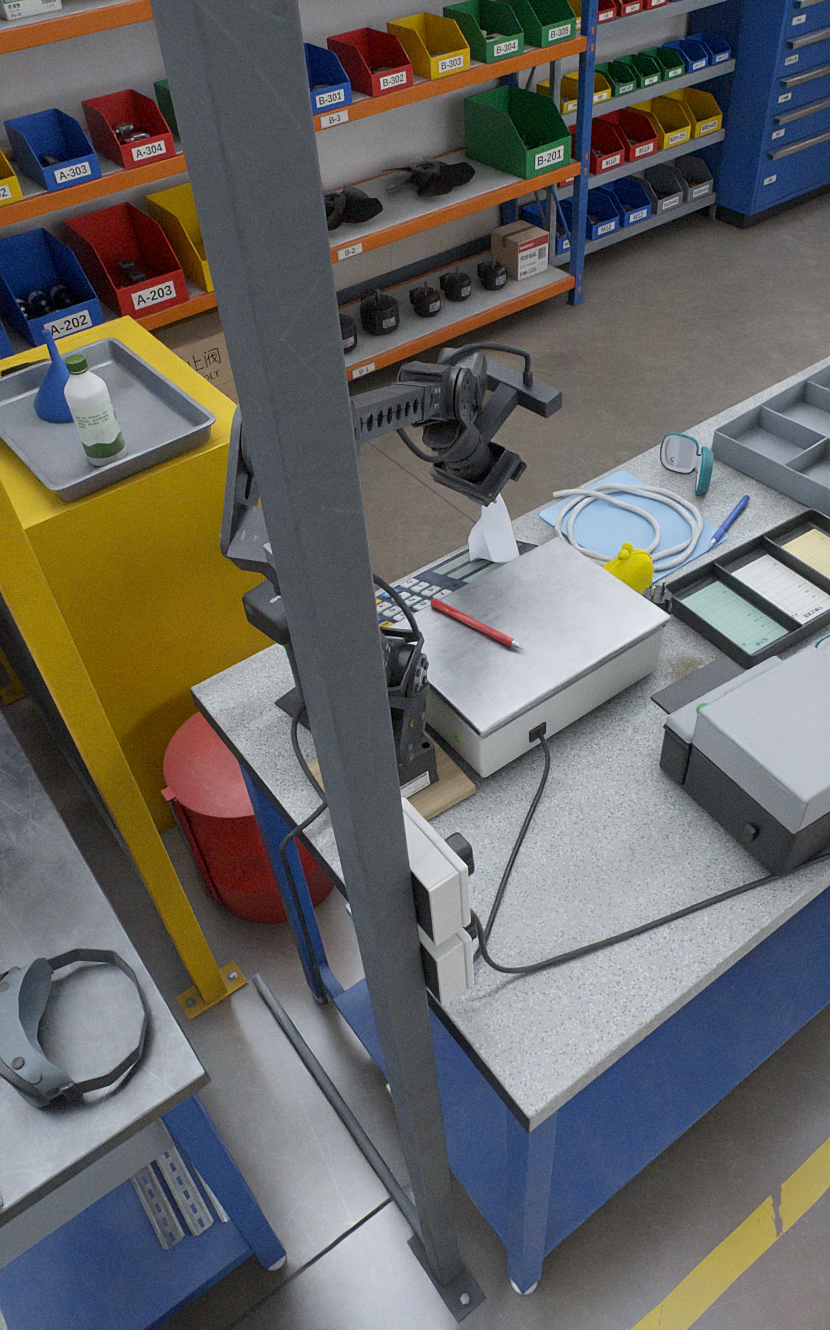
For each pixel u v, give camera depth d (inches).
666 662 51.32
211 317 126.72
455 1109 63.98
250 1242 58.55
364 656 22.37
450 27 120.79
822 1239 62.97
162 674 77.77
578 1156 61.47
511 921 41.47
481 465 48.35
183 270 121.05
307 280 16.07
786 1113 68.44
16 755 55.17
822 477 61.26
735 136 162.38
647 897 41.81
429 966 33.09
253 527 29.78
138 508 67.84
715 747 41.38
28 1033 42.89
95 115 104.68
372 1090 71.55
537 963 39.81
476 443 47.23
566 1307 61.38
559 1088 36.53
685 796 45.31
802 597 53.76
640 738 47.89
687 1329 60.14
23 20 93.46
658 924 40.73
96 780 56.28
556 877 42.80
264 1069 73.19
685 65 152.02
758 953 70.03
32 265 117.09
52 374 71.63
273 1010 74.94
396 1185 65.61
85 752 54.50
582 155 138.90
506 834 44.54
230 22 13.19
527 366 47.30
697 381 136.41
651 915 41.21
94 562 68.21
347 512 19.53
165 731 81.52
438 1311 61.71
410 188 136.84
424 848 29.95
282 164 14.72
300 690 48.85
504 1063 37.32
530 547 54.10
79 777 87.90
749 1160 66.51
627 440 127.50
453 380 42.65
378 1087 71.67
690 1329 60.13
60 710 52.83
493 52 122.09
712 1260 62.57
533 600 49.18
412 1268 63.46
